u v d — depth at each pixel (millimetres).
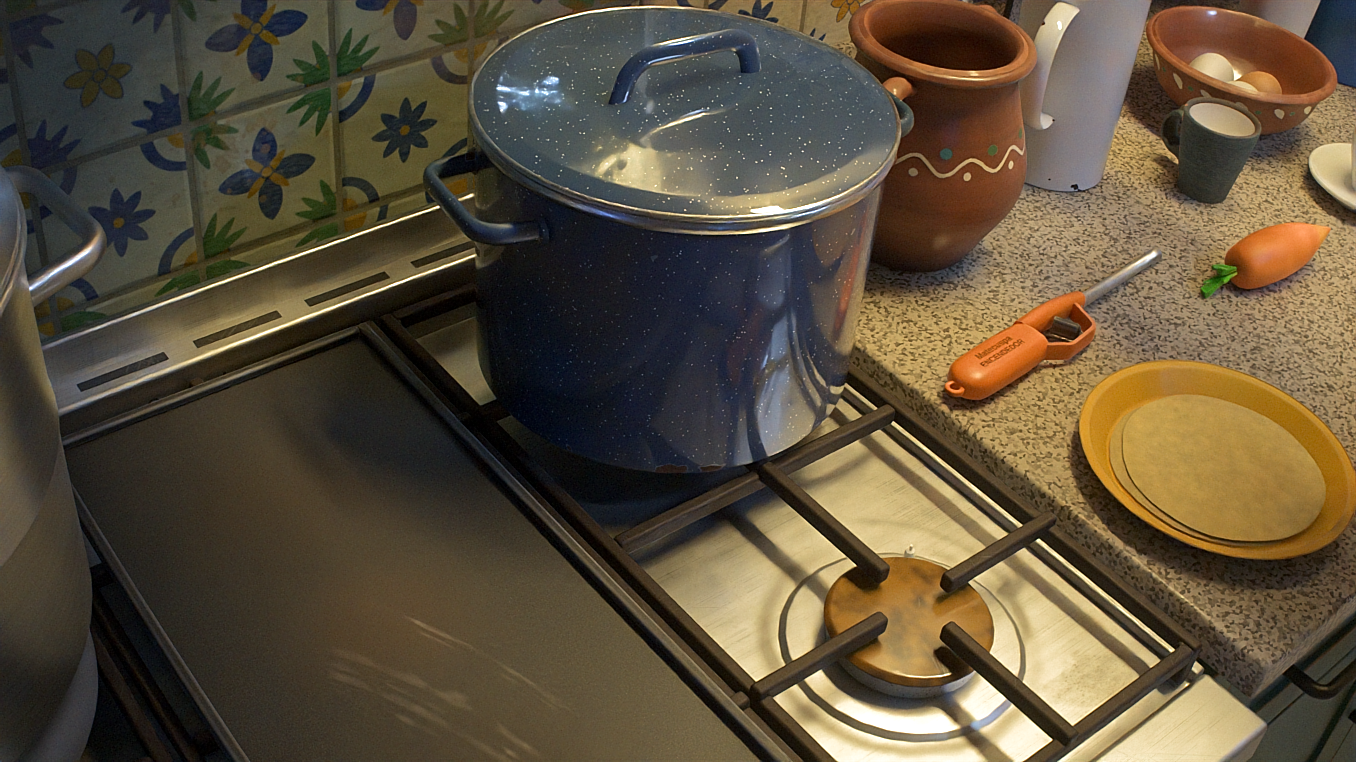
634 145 824
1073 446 976
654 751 747
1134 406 1007
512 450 927
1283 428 993
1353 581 894
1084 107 1166
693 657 811
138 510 848
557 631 803
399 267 1035
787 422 910
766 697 793
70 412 907
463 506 870
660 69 888
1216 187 1209
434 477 887
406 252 1042
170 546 829
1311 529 921
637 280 820
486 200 868
